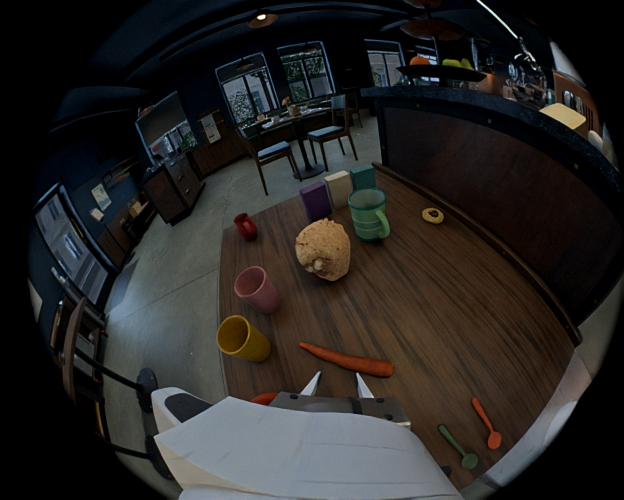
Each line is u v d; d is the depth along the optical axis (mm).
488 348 214
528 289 245
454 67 281
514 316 227
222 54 2338
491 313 256
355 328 326
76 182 886
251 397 253
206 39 1525
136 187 2965
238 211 2018
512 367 164
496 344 211
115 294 1557
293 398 99
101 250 1567
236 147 3987
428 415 176
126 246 2322
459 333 258
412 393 214
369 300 361
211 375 749
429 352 255
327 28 2642
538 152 160
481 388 170
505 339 208
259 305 351
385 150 667
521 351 173
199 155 3671
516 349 182
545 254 210
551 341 137
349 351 296
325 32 2730
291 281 440
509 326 220
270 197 2048
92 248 1407
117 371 655
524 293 245
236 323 306
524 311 221
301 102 3874
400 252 426
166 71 1772
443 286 335
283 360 305
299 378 275
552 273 192
